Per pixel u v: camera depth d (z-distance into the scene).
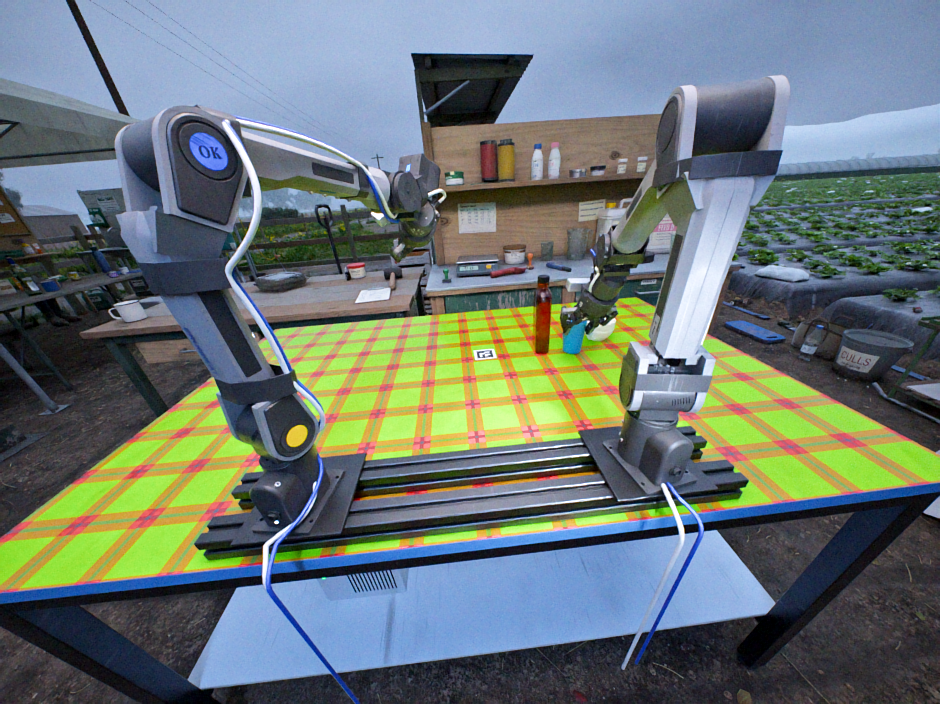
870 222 5.267
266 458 0.375
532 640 0.723
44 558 0.417
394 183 0.453
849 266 3.179
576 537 0.420
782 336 2.431
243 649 0.741
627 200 1.564
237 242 13.636
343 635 0.755
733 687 0.787
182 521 0.456
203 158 0.242
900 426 1.545
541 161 1.443
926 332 1.945
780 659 0.827
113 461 0.582
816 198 12.017
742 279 3.204
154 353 1.350
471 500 0.419
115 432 1.940
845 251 3.493
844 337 1.935
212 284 0.269
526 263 1.638
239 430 0.357
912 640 0.839
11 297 2.379
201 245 0.259
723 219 0.268
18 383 2.667
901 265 2.951
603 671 0.831
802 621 0.670
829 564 0.592
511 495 0.421
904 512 0.481
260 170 0.295
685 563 0.385
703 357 0.347
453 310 1.364
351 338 1.053
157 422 0.687
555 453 0.476
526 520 0.412
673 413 0.383
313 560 0.397
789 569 1.017
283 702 0.817
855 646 0.838
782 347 2.345
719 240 0.277
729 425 0.560
